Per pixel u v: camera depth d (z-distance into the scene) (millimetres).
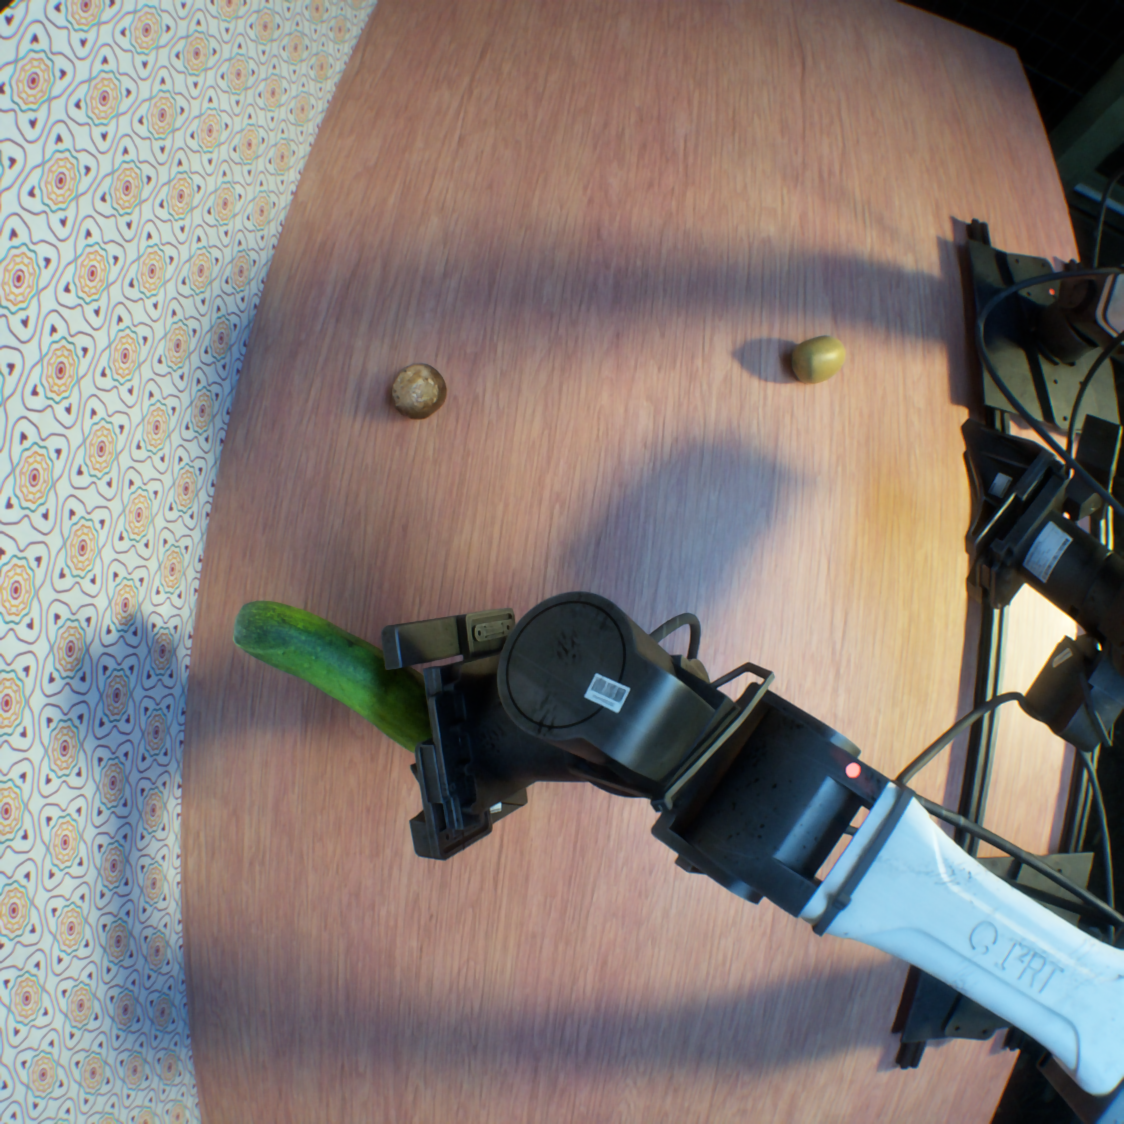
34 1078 318
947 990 574
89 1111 376
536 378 629
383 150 644
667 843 307
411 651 358
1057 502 425
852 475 628
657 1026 595
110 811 476
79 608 427
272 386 626
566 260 637
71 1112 351
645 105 651
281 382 626
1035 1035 214
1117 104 812
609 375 630
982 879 244
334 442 623
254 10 423
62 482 388
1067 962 215
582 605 279
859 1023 597
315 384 626
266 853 600
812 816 277
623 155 646
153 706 546
